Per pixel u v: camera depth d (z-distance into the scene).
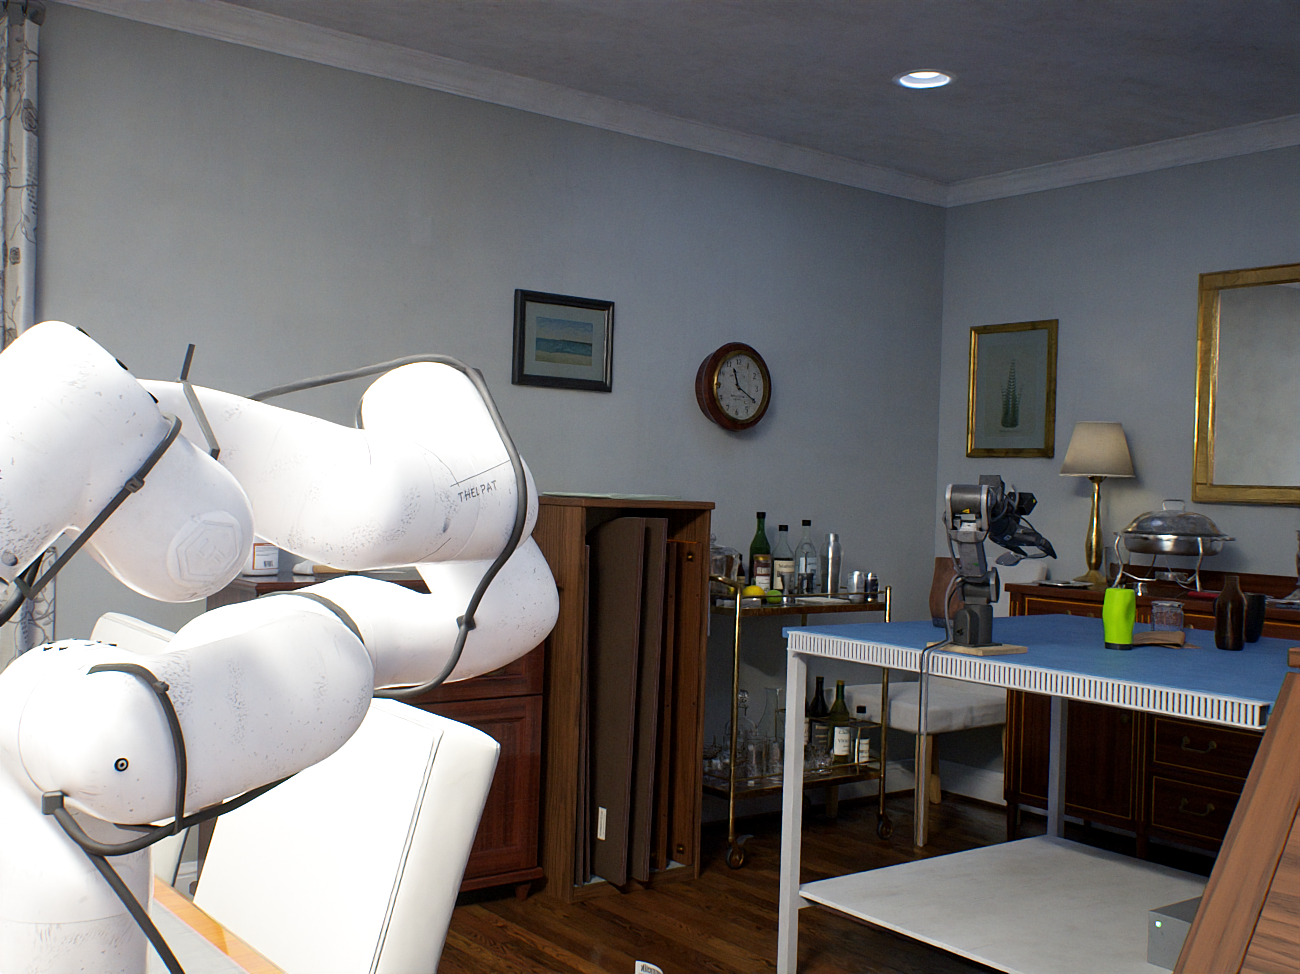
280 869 1.363
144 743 0.754
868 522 5.329
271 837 1.404
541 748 4.023
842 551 4.839
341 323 3.958
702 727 4.189
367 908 1.201
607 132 4.528
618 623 4.003
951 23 3.634
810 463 5.130
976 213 5.454
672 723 4.230
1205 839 4.087
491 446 0.887
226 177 3.743
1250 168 4.554
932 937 2.999
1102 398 4.975
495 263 4.272
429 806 1.199
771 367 5.000
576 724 3.899
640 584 3.959
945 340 5.560
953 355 5.525
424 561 0.844
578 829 3.917
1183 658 2.950
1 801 0.816
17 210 3.298
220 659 0.794
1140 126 4.567
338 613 0.932
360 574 3.768
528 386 4.355
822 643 3.178
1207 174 4.676
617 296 4.565
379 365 0.924
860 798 5.293
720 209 4.836
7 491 0.587
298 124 3.867
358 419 0.911
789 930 3.302
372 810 1.245
